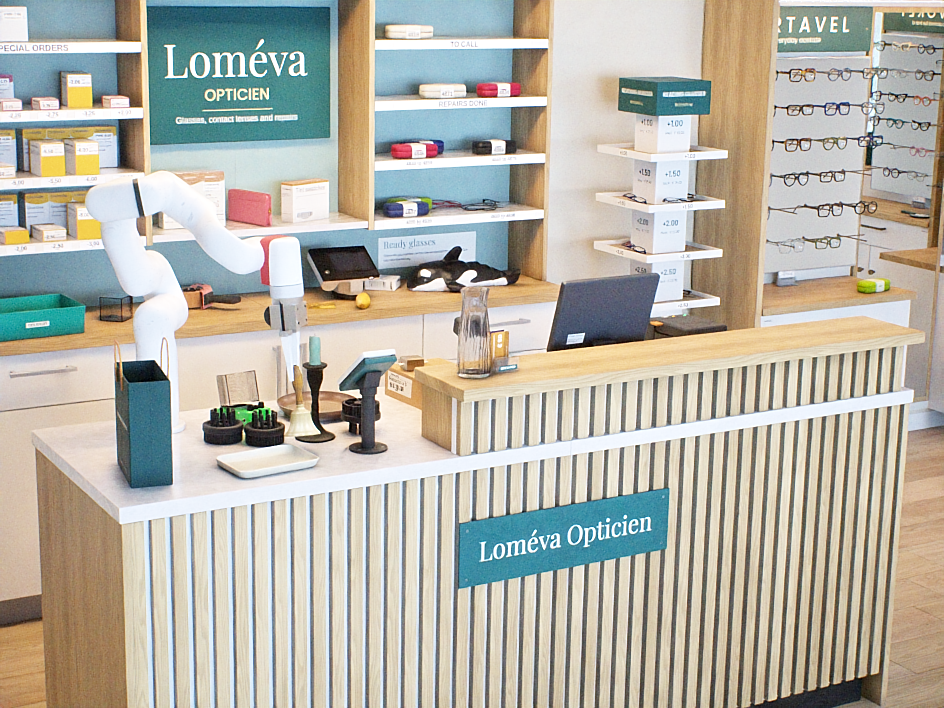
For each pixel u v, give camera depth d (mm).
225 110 5530
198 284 5549
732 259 6473
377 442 3902
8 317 4936
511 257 6219
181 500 3489
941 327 7425
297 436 3936
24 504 5062
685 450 4160
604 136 6370
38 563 5124
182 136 5474
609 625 4155
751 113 6287
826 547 4501
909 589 5614
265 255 3769
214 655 3629
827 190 6907
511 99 5825
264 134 5618
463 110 6017
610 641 4167
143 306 3899
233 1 5497
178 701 3592
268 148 5668
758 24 6201
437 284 5808
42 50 4975
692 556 4254
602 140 6369
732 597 4353
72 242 5143
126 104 5164
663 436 4106
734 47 6334
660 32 6399
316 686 3760
